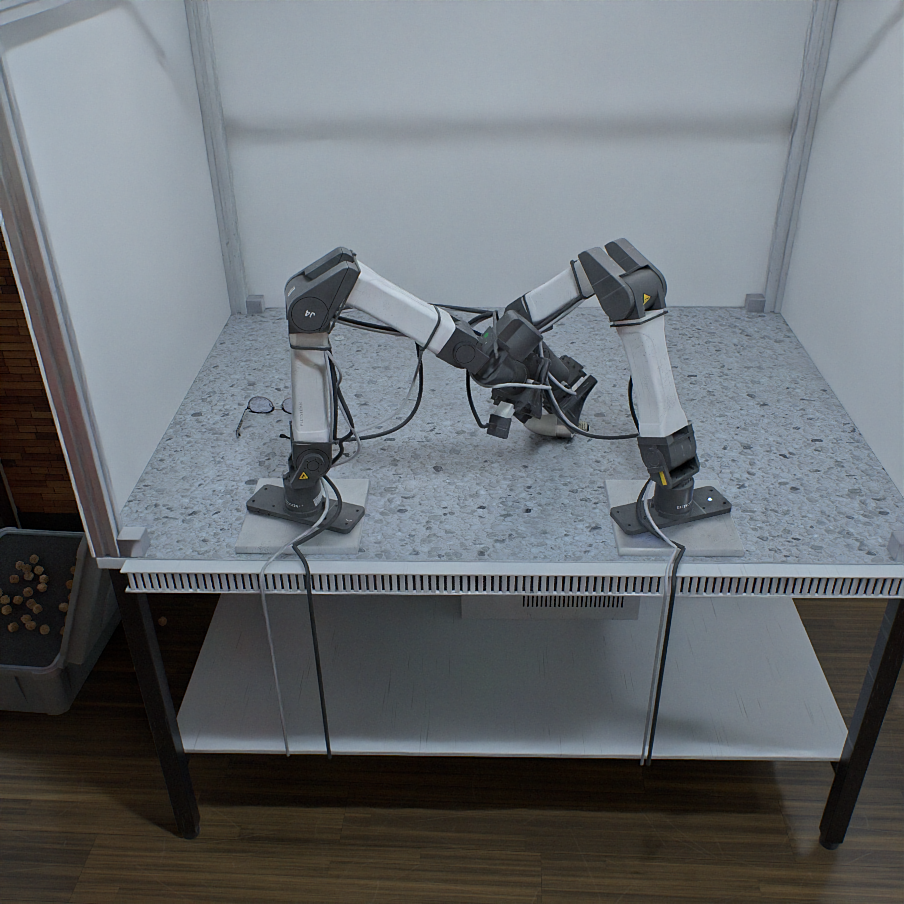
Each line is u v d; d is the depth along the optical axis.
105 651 2.398
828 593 1.482
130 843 1.924
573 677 1.982
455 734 1.858
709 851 1.887
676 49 2.032
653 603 2.176
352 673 2.002
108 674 2.329
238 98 2.114
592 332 2.228
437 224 2.255
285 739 1.660
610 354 2.127
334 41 2.044
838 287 1.932
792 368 2.055
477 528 1.578
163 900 1.816
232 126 2.147
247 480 1.713
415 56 2.055
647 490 1.532
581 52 2.041
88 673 2.318
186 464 1.762
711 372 2.045
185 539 1.565
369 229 2.266
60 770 2.083
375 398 1.969
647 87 2.075
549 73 2.066
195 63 2.039
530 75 2.069
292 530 1.555
